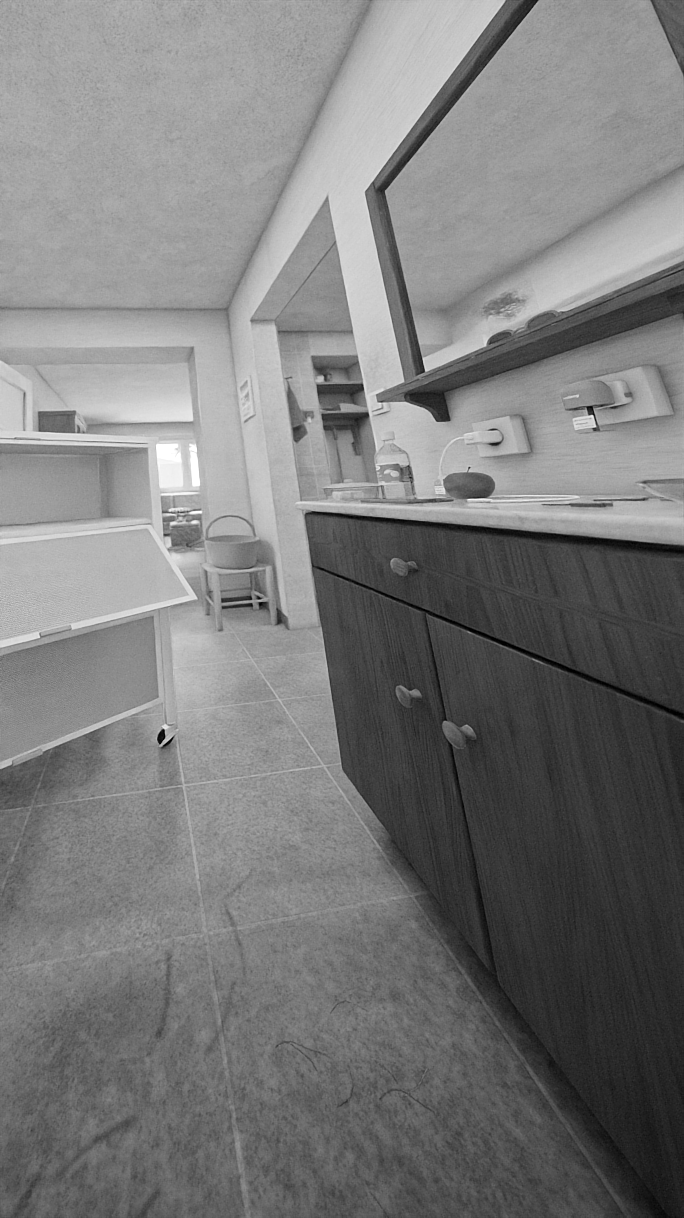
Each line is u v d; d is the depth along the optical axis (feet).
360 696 2.446
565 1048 1.298
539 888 1.354
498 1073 1.552
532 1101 1.478
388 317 3.523
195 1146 1.416
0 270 7.272
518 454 2.397
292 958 1.965
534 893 1.373
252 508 8.226
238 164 5.178
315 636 6.152
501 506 1.565
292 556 6.751
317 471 8.662
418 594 1.866
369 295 3.780
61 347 8.647
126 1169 1.375
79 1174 1.370
